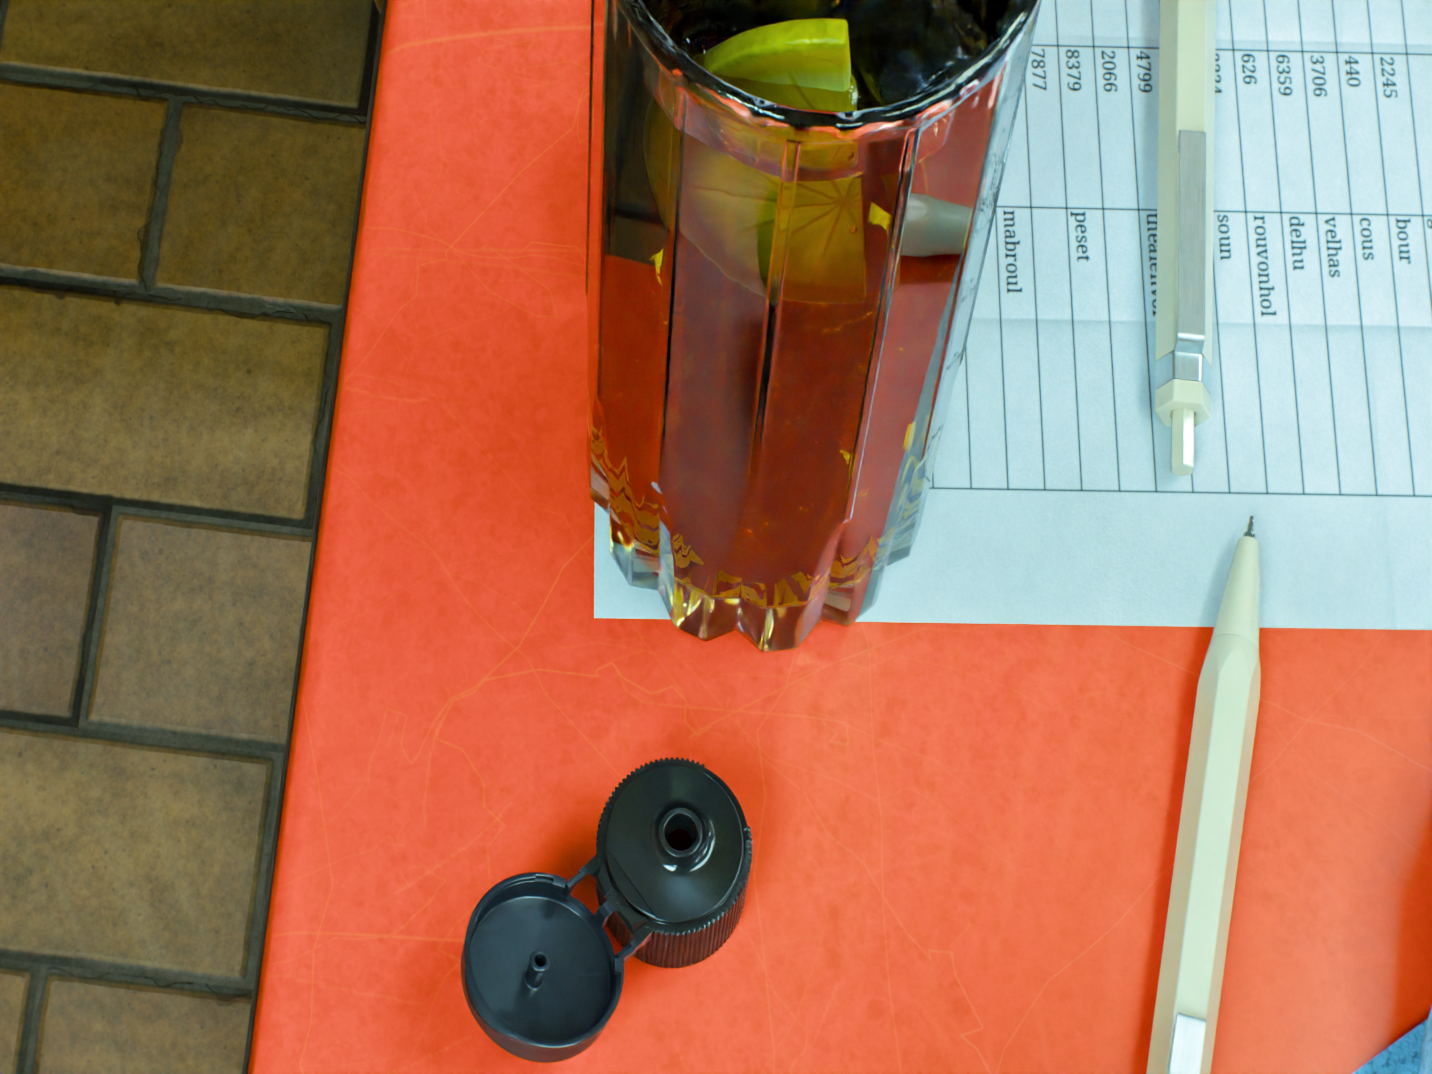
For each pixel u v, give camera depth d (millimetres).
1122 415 581
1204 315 575
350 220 1636
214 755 1528
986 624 565
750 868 530
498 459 572
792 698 558
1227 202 598
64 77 1657
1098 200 597
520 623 560
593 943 526
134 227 1628
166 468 1580
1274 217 598
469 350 579
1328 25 614
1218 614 561
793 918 544
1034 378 583
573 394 577
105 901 1499
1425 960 547
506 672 557
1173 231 585
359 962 537
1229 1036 540
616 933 536
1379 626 569
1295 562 572
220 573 1562
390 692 555
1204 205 583
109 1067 1470
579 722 554
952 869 548
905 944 543
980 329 586
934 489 574
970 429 578
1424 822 556
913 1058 536
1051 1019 540
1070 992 541
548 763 551
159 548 1565
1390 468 580
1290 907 549
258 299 1617
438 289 583
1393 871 552
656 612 562
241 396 1597
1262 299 591
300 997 534
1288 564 572
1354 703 563
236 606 1556
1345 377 586
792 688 559
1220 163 601
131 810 1516
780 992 539
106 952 1490
